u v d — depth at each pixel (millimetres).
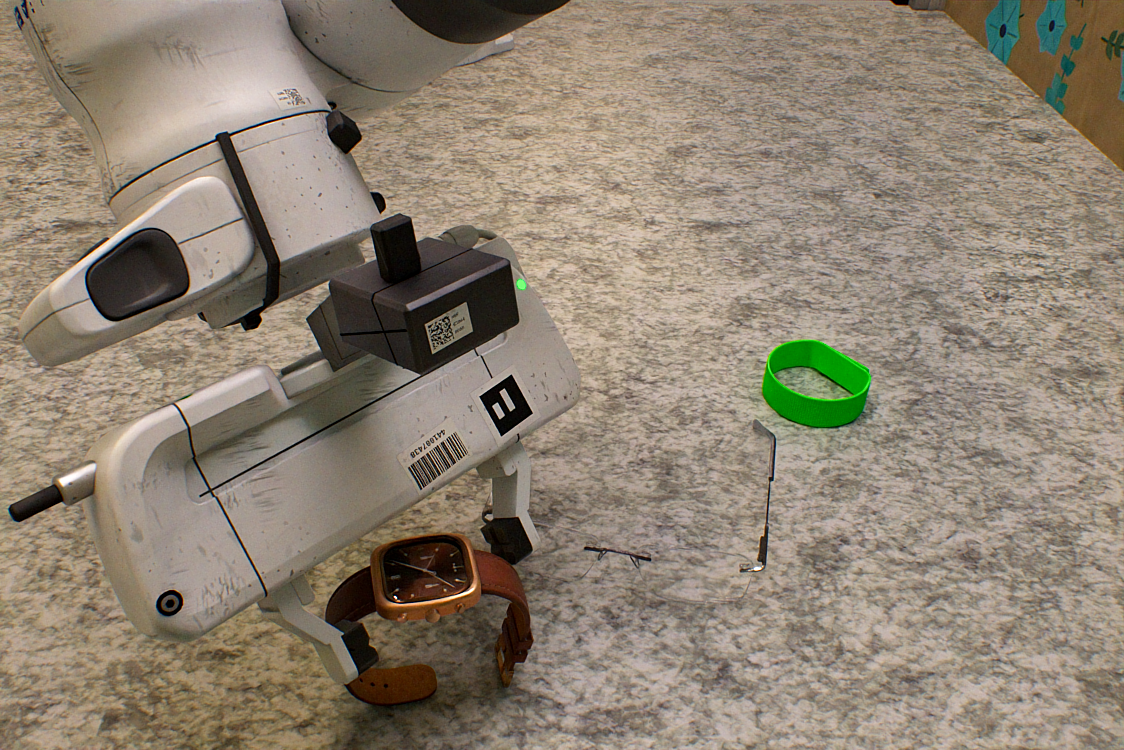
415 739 424
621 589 492
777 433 590
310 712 432
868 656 465
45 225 753
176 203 334
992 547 523
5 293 679
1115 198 850
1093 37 936
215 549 344
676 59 1079
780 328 678
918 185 857
